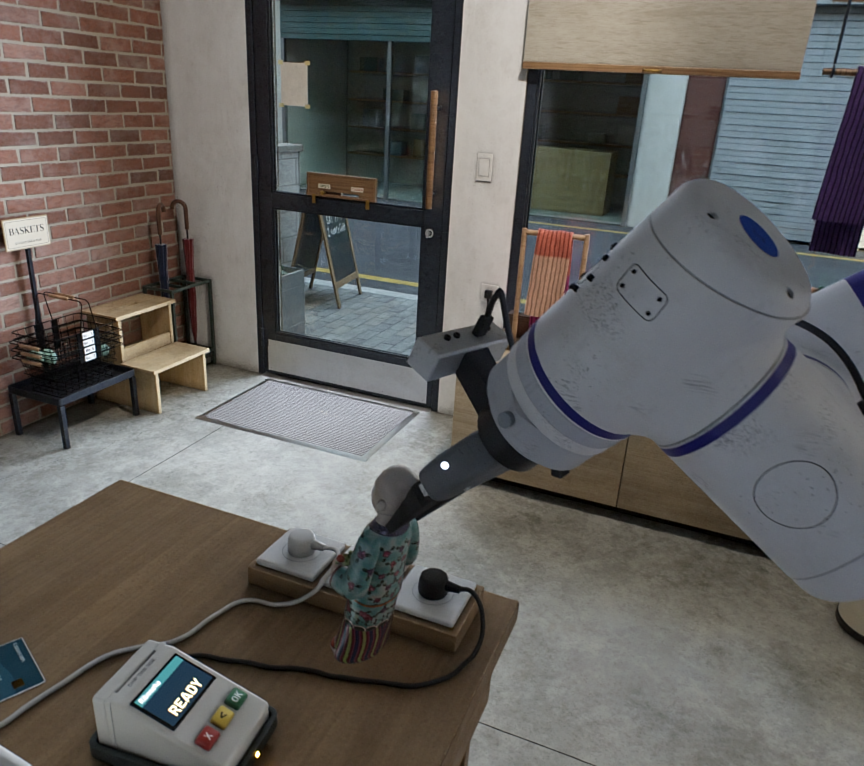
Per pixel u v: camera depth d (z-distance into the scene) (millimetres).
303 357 3893
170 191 3822
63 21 3047
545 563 2508
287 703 737
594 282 425
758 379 397
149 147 3627
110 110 3361
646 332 397
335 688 759
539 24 2849
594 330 418
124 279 3647
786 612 2333
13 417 3151
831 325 510
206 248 3897
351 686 762
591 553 2580
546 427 461
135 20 3393
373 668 788
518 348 479
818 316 519
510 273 3287
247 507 2736
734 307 369
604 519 2798
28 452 3040
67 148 3187
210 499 2774
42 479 2843
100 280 3504
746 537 2611
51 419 3345
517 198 3160
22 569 912
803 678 2061
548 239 2899
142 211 3670
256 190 3651
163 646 701
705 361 396
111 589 886
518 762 1744
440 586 840
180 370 3776
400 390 3720
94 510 1046
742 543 2696
